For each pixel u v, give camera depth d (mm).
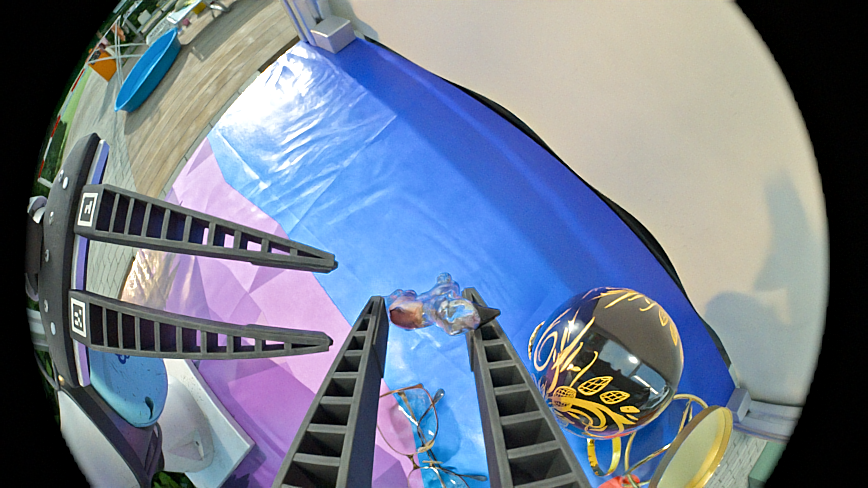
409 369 269
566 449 60
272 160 305
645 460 189
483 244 279
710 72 79
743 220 132
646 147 180
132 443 85
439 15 211
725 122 98
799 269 71
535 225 278
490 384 85
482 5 176
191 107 1183
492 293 273
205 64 1235
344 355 102
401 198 289
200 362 282
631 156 202
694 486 151
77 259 62
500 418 73
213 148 316
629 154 201
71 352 51
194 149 1132
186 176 315
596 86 172
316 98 312
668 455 160
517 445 76
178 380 264
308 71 319
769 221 100
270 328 105
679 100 119
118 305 70
